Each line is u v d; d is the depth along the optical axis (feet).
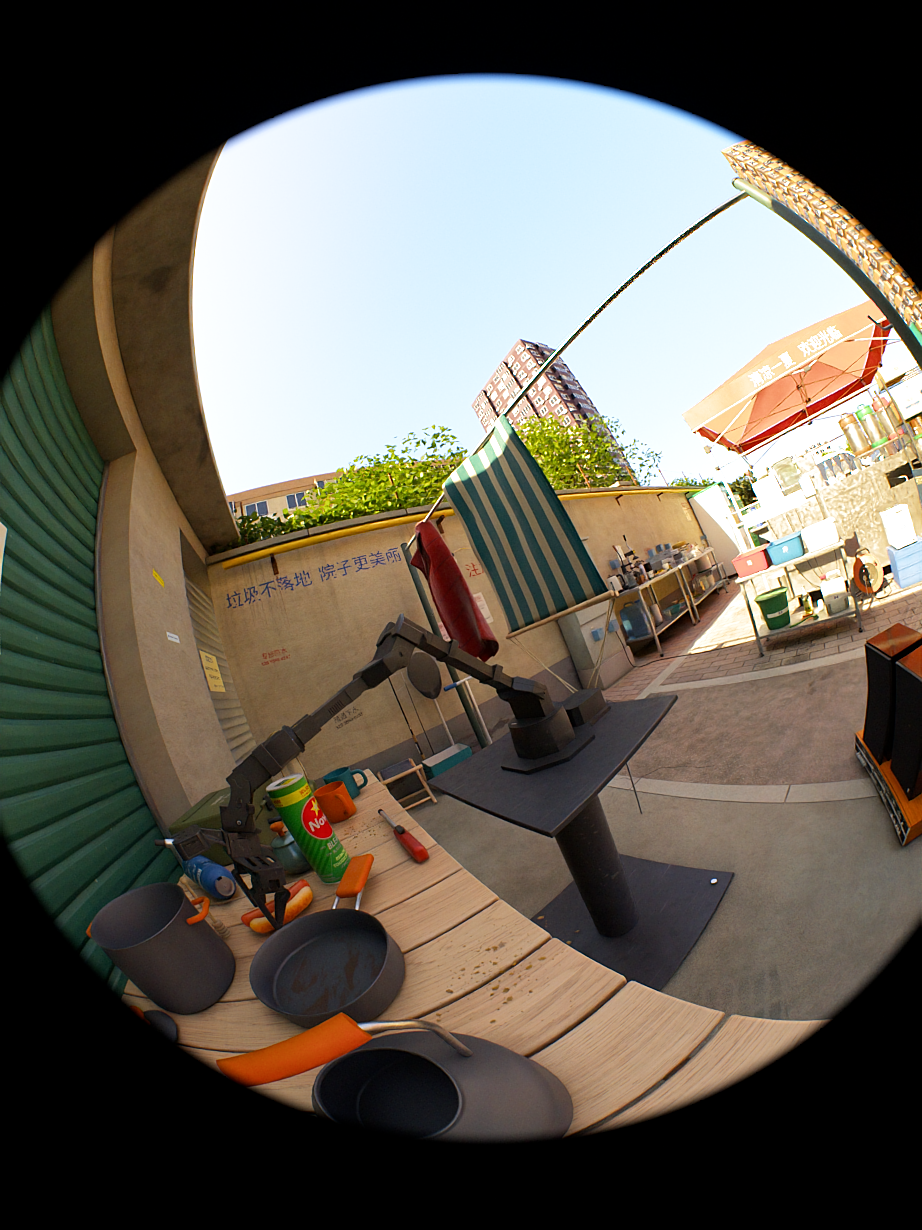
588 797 1.383
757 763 3.248
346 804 1.892
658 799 3.821
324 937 0.731
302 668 7.055
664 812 3.480
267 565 7.150
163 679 2.642
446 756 7.870
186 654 3.695
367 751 7.285
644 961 1.424
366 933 0.764
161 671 2.648
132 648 2.153
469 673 2.034
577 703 2.348
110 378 1.191
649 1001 0.280
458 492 5.438
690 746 4.690
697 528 19.745
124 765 1.662
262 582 7.004
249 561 6.689
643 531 15.538
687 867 2.319
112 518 2.144
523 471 4.371
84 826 0.640
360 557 8.433
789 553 5.130
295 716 6.683
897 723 1.159
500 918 0.772
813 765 2.423
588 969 0.459
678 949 1.380
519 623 5.322
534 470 4.220
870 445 4.046
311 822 1.211
